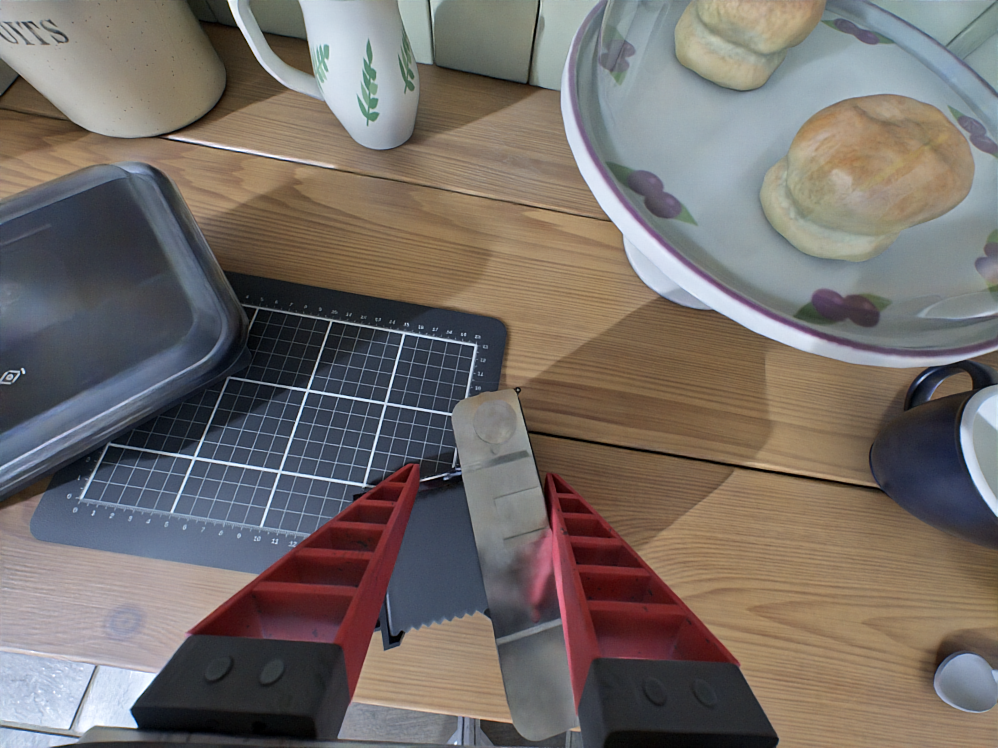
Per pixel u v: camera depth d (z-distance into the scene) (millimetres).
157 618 168
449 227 256
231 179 252
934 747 180
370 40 203
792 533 209
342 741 62
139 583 172
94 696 818
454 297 238
